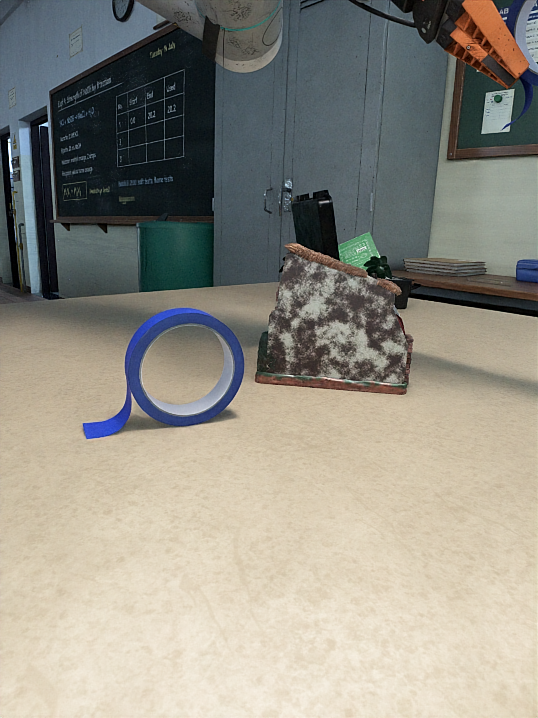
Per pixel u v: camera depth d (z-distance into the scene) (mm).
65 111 4276
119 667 172
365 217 1614
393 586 219
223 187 2129
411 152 1692
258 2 450
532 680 170
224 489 298
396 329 471
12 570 218
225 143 2071
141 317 840
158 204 3362
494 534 260
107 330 729
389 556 240
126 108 3479
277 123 1831
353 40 1526
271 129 1859
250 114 1930
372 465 336
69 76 4138
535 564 235
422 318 936
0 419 387
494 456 355
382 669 175
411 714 157
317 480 313
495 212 1730
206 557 235
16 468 311
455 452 360
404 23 479
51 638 182
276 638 188
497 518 275
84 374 513
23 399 434
